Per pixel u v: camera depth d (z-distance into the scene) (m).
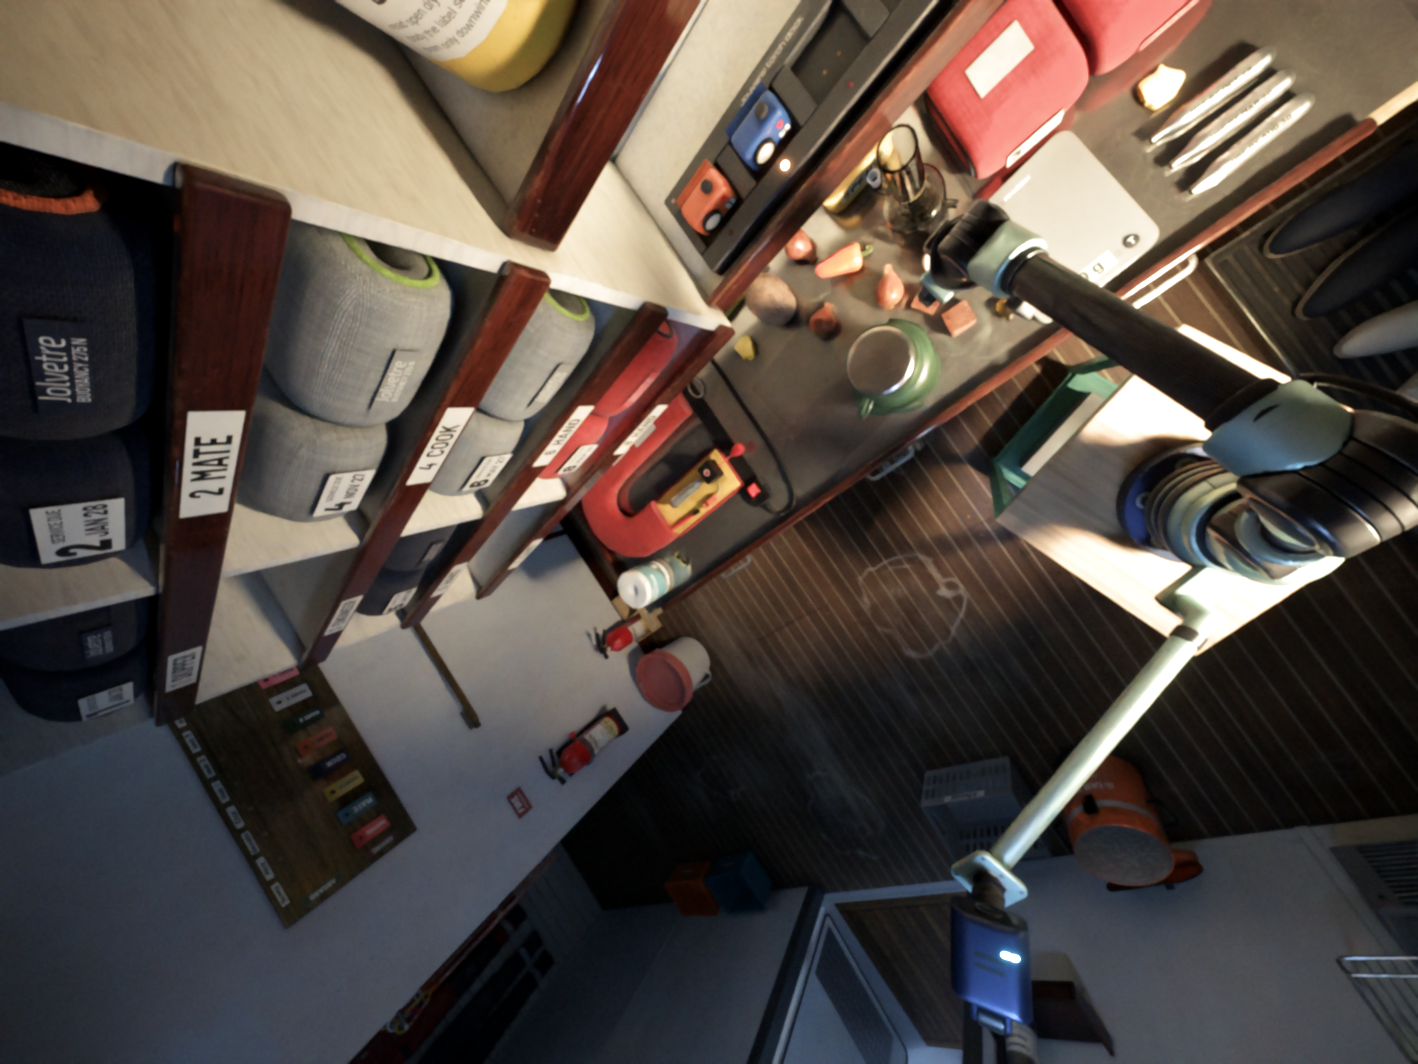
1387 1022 1.028
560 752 1.922
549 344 0.435
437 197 0.289
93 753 1.142
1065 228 0.682
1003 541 1.615
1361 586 1.238
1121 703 0.537
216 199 0.191
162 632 0.430
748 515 1.083
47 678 0.447
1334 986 1.118
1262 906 1.324
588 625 2.356
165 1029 1.026
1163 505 0.595
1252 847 1.462
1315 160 0.558
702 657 2.350
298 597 0.694
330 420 0.368
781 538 2.021
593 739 1.936
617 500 1.264
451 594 0.943
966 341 0.791
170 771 1.209
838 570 1.935
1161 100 0.609
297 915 1.225
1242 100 0.574
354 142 0.260
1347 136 0.543
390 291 0.301
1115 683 1.567
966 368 0.802
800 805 2.372
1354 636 1.269
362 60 0.308
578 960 3.193
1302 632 1.316
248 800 1.267
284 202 0.207
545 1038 2.677
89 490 0.291
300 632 0.729
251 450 0.395
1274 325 1.166
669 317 0.491
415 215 0.265
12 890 0.986
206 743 1.266
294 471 0.398
